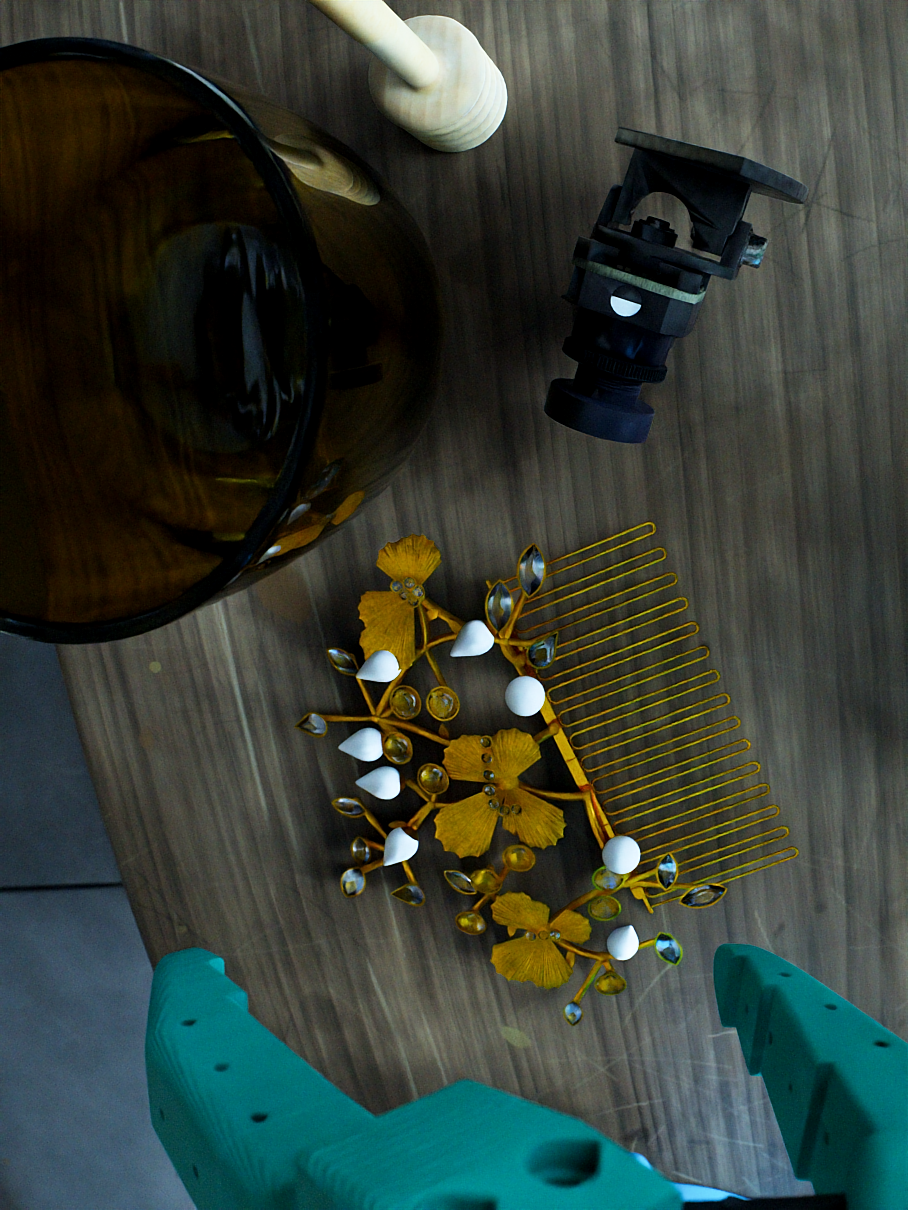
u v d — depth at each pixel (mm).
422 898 218
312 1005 229
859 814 227
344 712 213
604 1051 237
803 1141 113
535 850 224
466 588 209
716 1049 239
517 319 198
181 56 180
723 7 188
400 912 225
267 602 207
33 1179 1288
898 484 211
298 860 220
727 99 192
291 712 212
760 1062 132
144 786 214
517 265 196
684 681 214
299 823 218
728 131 193
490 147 190
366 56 184
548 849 224
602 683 216
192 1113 86
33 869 1174
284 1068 94
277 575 206
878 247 201
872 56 192
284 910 223
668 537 210
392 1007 230
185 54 180
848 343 204
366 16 123
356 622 209
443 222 193
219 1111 85
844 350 205
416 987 230
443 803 216
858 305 203
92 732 210
